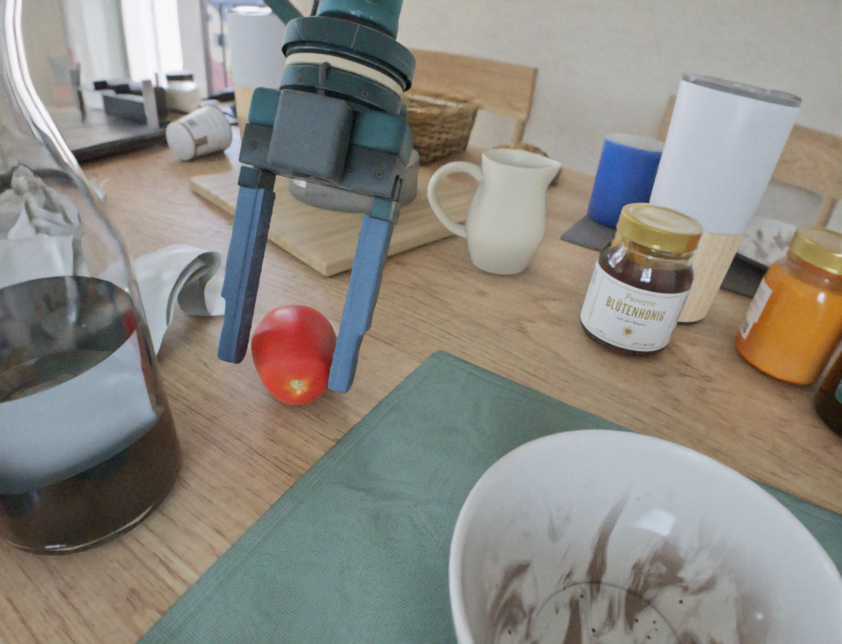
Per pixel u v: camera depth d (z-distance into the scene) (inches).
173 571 8.31
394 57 9.29
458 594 5.77
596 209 23.33
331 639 7.61
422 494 10.08
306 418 11.65
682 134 14.06
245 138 9.85
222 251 18.17
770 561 7.21
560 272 19.16
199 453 10.51
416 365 13.65
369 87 9.29
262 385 12.45
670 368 14.59
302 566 8.58
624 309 14.05
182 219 20.24
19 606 7.35
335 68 9.09
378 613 8.02
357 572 8.59
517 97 47.08
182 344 13.50
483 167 17.03
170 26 84.25
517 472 7.86
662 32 43.89
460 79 50.40
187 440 10.76
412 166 21.31
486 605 7.14
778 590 6.96
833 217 42.97
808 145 37.49
